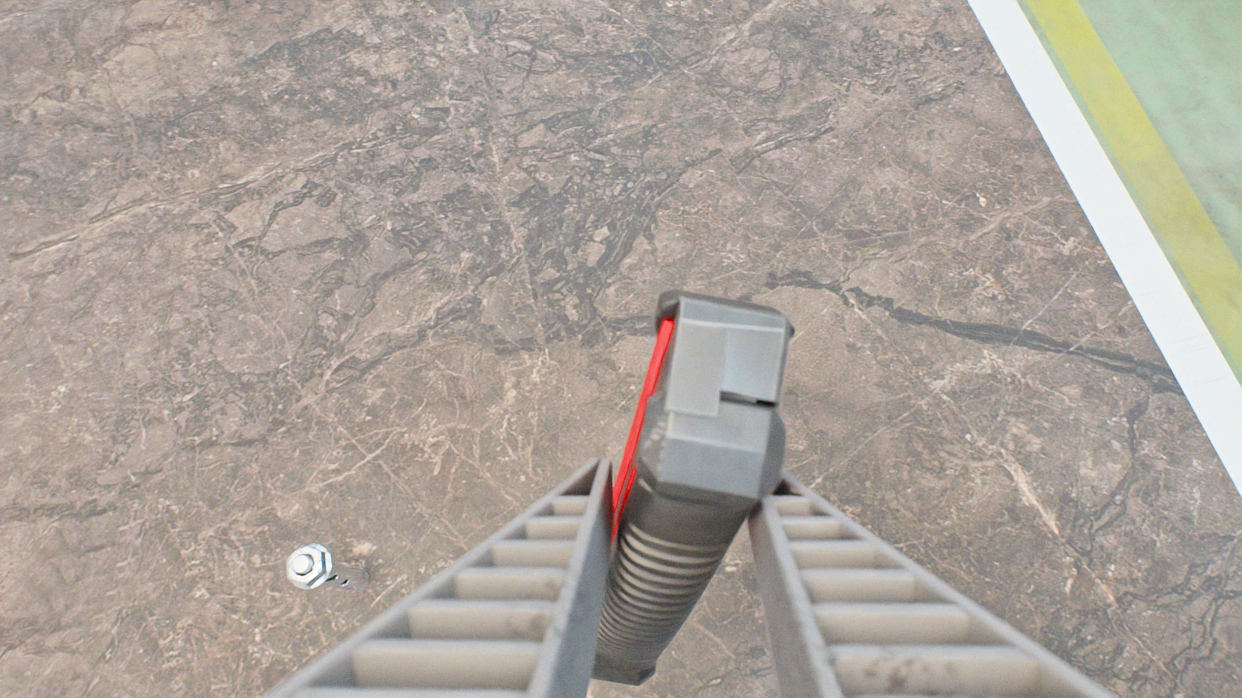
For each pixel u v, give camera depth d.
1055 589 0.386
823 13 0.526
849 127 0.492
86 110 0.531
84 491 0.433
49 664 0.400
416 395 0.442
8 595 0.414
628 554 0.146
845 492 0.409
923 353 0.435
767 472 0.122
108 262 0.486
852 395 0.428
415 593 0.100
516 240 0.476
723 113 0.501
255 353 0.458
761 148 0.490
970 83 0.499
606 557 0.142
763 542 0.128
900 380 0.430
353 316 0.463
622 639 0.176
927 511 0.403
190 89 0.533
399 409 0.440
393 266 0.474
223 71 0.537
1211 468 0.403
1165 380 0.421
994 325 0.438
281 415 0.443
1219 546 0.389
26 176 0.514
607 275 0.463
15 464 0.441
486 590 0.106
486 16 0.542
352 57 0.535
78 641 0.404
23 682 0.398
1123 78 1.333
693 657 0.384
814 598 0.103
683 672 0.382
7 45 0.557
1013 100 0.492
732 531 0.136
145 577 0.414
